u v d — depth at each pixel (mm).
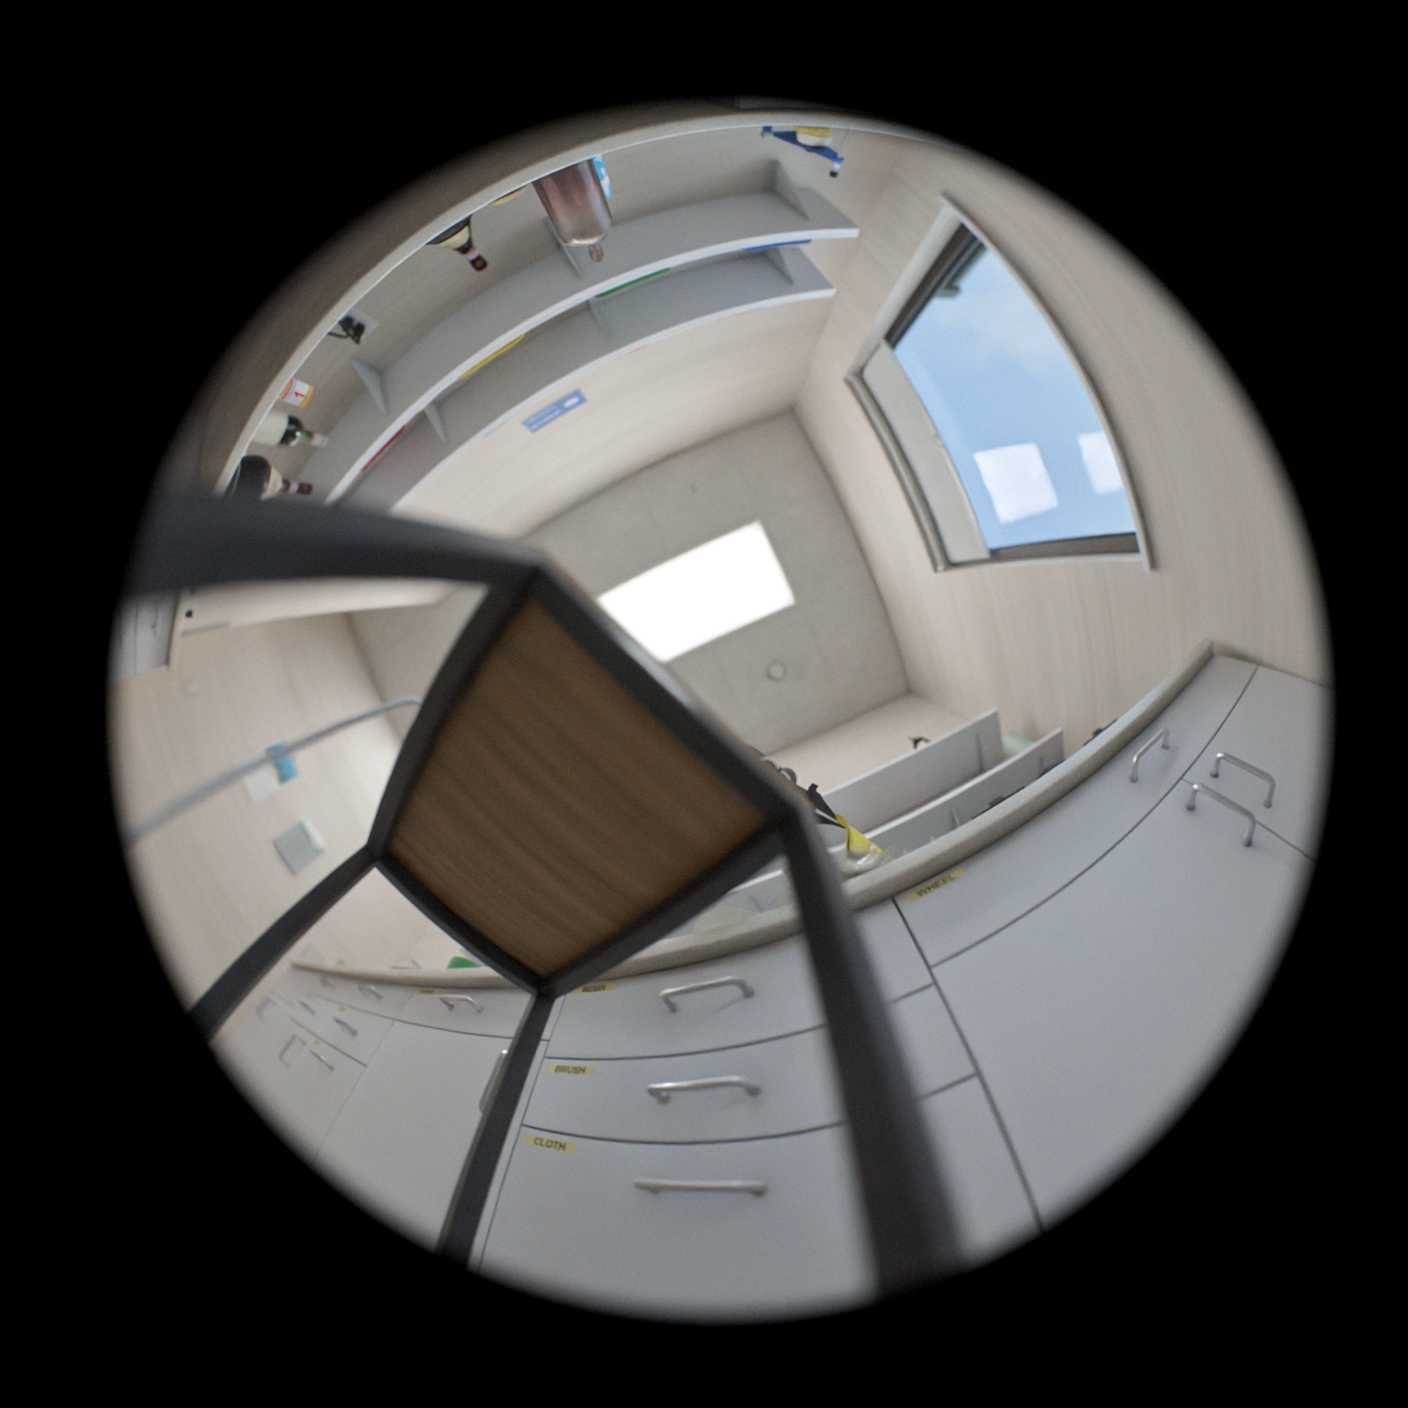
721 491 2002
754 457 1940
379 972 542
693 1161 172
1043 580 818
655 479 1979
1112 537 550
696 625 2215
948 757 1268
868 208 346
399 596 1678
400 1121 183
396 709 2375
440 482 1054
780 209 332
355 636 2186
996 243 216
